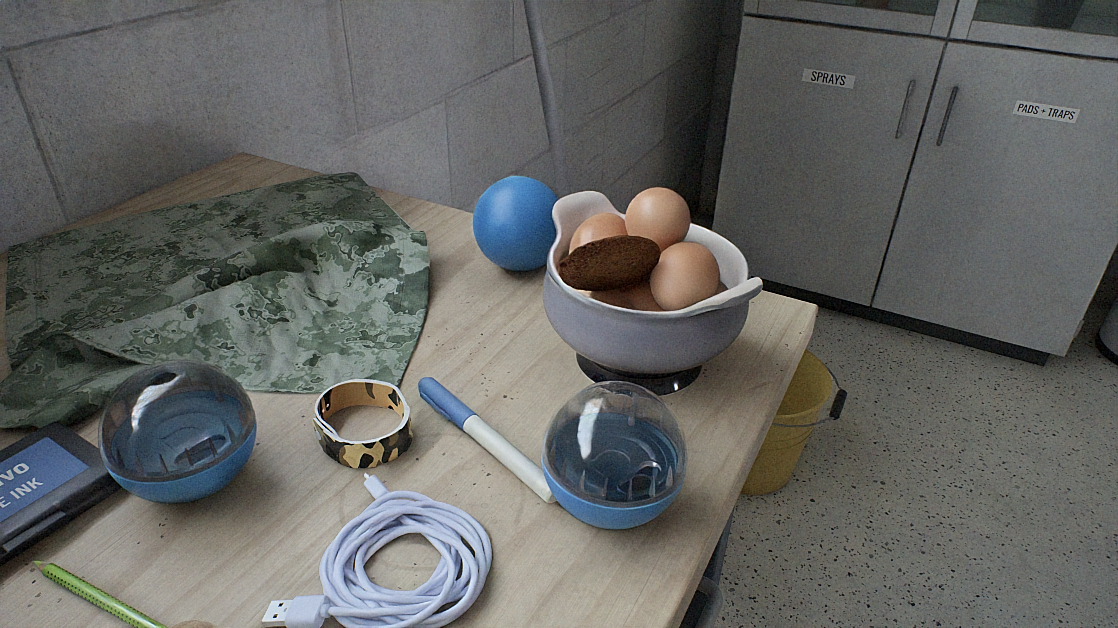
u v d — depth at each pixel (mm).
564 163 1287
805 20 1820
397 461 471
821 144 1919
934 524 1549
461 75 1229
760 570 1448
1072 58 1592
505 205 613
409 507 420
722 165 2071
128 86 745
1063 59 1600
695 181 2597
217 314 564
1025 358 2007
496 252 627
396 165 1145
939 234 1889
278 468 464
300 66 929
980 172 1778
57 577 390
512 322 598
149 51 754
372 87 1052
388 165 1129
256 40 862
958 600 1401
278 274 602
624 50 1773
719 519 440
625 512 391
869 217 1950
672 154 2297
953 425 1799
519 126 1439
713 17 2285
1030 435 1774
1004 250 1835
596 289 492
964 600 1401
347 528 411
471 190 1351
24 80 661
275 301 588
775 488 1606
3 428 489
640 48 1854
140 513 433
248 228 717
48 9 663
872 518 1559
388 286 619
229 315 567
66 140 707
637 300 523
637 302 522
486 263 674
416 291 617
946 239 1886
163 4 754
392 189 1153
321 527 427
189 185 799
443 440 487
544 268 669
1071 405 1867
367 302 613
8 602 384
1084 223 1727
